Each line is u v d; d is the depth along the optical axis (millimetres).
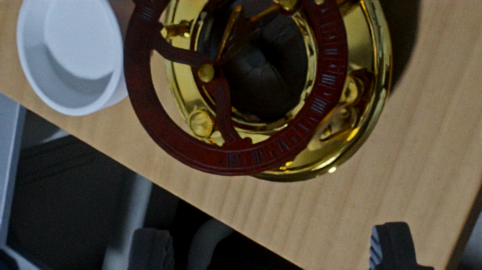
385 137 409
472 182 390
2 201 762
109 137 505
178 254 1476
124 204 1102
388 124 406
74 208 1261
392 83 400
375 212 421
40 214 1194
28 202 1158
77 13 474
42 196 1180
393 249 241
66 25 480
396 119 403
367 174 418
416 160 402
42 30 489
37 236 1211
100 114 505
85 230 1313
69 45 483
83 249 1332
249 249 1530
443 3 378
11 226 932
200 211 1622
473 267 1366
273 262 1512
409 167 405
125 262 1139
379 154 412
